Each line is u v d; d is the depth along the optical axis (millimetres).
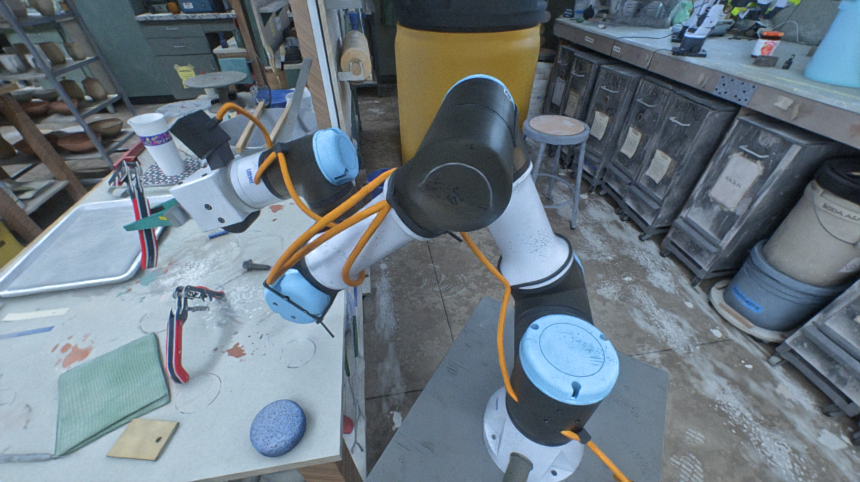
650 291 1715
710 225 1606
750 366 1396
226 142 403
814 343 1244
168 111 1221
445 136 215
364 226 284
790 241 1277
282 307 341
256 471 450
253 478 497
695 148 1604
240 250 783
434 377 520
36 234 1965
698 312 1611
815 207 1189
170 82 3843
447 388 506
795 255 1269
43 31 3271
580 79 2360
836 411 1211
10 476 442
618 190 2183
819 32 1753
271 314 640
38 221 2235
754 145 1381
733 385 1336
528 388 329
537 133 1758
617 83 2031
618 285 1749
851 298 1132
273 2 2222
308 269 324
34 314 646
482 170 214
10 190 1904
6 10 1751
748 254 1608
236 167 393
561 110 2624
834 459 1137
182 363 564
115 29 3535
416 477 420
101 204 906
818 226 1186
